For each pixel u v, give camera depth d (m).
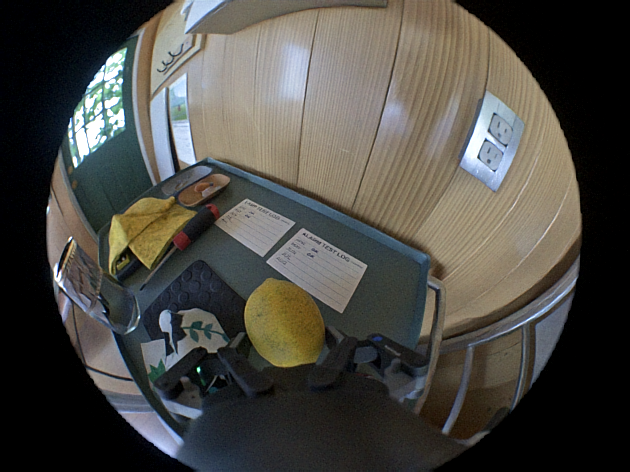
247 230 0.260
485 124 0.081
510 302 0.170
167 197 0.297
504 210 0.135
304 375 0.060
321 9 0.080
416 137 0.176
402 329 0.173
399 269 0.245
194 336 0.114
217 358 0.073
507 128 0.060
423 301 0.184
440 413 0.185
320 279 0.216
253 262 0.222
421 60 0.096
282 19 0.108
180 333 0.106
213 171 0.399
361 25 0.090
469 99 0.093
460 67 0.068
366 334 0.168
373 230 0.275
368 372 0.133
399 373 0.054
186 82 0.287
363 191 0.278
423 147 0.179
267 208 0.308
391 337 0.165
